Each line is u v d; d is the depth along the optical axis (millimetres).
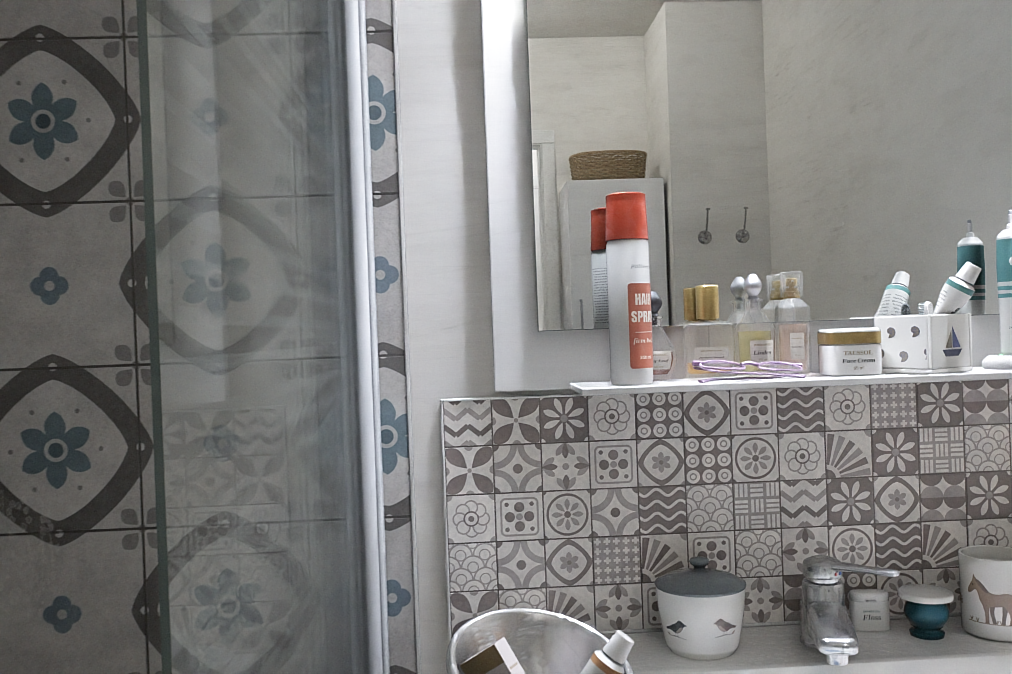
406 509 1146
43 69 1124
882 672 1030
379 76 1143
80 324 1127
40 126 1124
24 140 1123
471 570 1150
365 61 1116
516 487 1152
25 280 1124
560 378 1142
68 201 1126
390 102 1143
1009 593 1071
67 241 1126
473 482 1150
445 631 1157
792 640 1109
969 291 1056
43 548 1126
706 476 1163
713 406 1163
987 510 1180
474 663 774
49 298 1125
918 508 1176
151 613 1132
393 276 1144
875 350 1067
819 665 1030
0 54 1121
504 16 1138
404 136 1152
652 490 1160
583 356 1143
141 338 1130
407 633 1146
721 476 1164
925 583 1177
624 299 1044
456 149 1155
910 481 1175
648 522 1160
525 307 1140
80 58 1126
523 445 1152
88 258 1127
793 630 1145
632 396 1159
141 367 1130
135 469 1130
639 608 1160
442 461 1148
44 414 1125
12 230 1123
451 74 1155
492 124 1137
